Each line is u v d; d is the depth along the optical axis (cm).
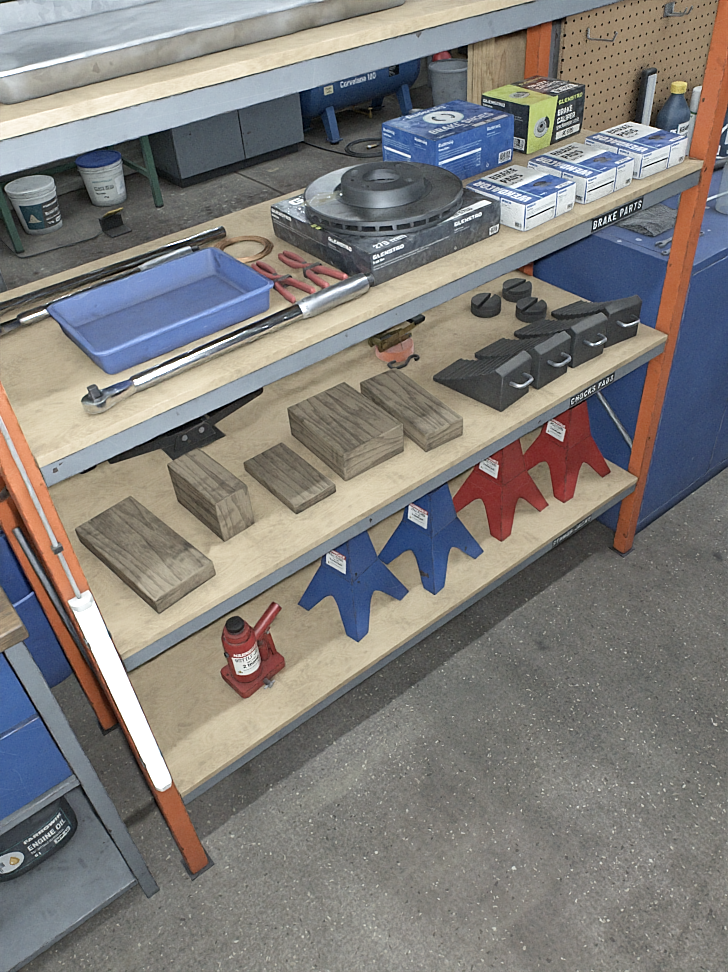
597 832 174.3
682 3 200.8
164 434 163.0
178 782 157.2
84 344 112.4
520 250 139.6
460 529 192.2
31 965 161.6
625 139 158.9
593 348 179.7
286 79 96.8
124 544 140.5
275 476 153.9
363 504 149.5
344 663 176.1
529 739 192.2
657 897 163.5
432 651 213.7
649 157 153.7
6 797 128.9
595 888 165.6
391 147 163.7
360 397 163.7
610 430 224.2
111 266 137.5
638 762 185.9
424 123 160.9
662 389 198.7
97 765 194.7
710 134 157.7
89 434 103.7
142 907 168.7
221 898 169.1
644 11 193.7
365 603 180.6
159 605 131.3
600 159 151.6
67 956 162.5
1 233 451.8
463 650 213.3
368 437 153.4
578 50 186.4
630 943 157.4
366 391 171.6
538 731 193.7
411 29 104.0
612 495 211.2
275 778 189.0
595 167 148.7
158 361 116.3
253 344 118.1
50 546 107.9
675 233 173.7
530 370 172.4
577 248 204.3
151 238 432.5
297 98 498.0
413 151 158.7
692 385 213.0
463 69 514.7
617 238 195.6
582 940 158.4
